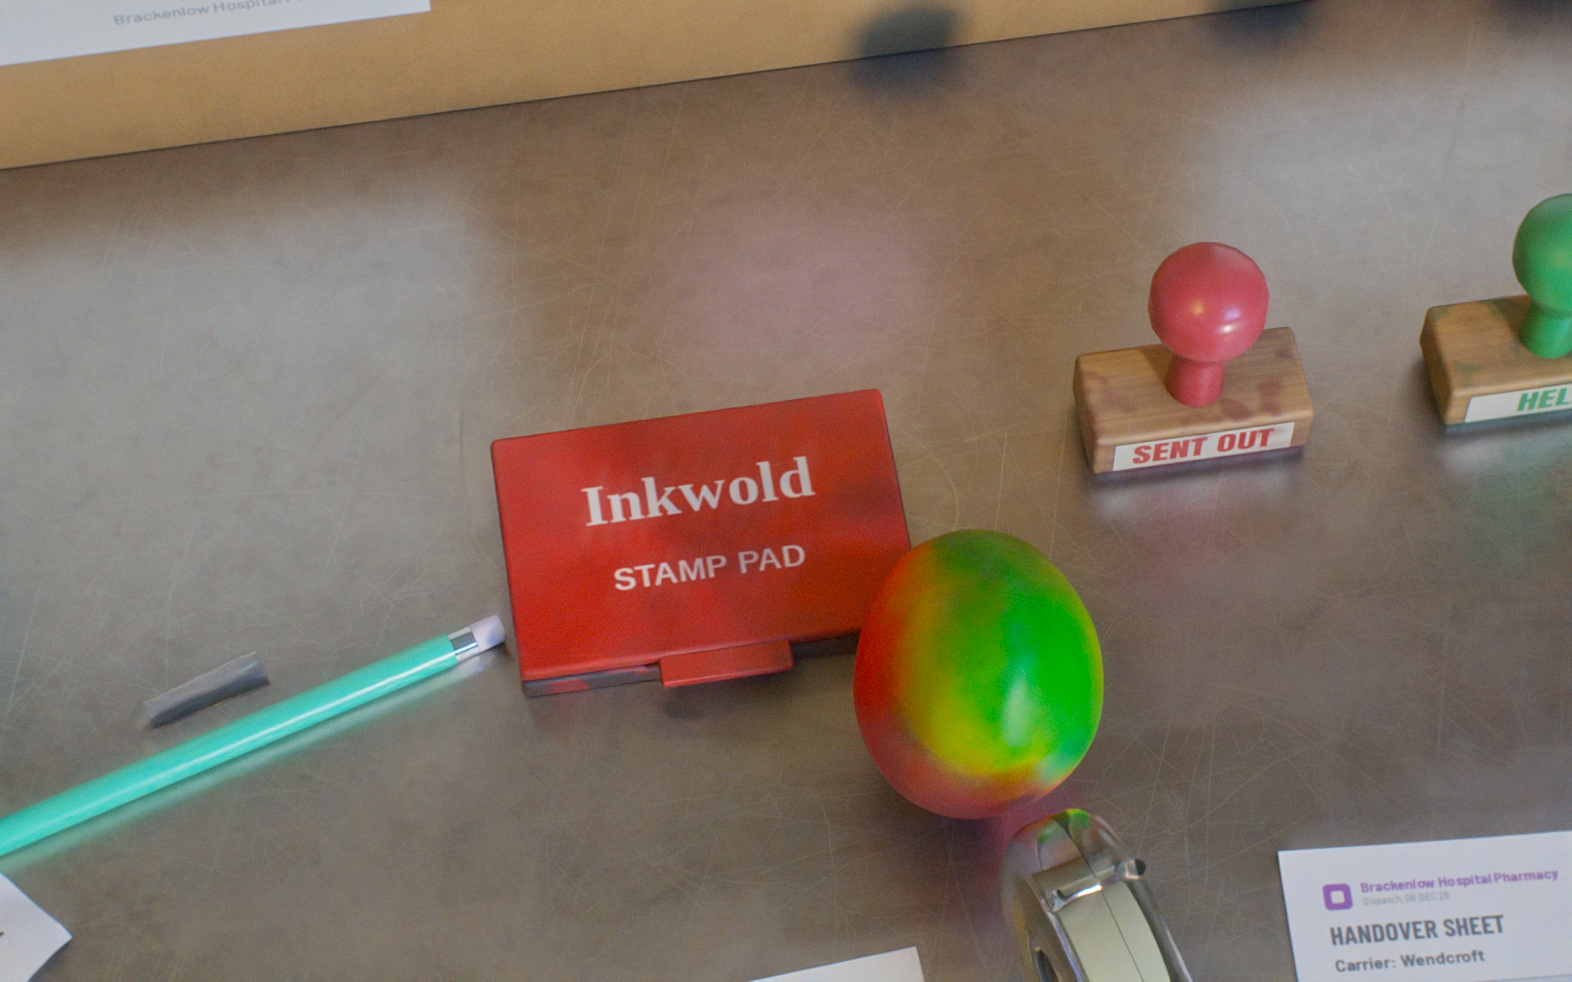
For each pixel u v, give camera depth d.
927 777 0.915
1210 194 1.066
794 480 1.002
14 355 1.041
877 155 1.074
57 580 1.005
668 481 1.002
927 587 0.919
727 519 0.996
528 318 1.046
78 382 1.037
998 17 1.084
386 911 0.955
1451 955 0.945
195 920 0.954
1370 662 0.990
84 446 1.026
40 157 1.071
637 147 1.076
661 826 0.967
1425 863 0.958
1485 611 0.997
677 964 0.947
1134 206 1.064
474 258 1.057
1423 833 0.965
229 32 1.033
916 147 1.075
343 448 1.025
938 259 1.056
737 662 0.976
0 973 0.941
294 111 1.070
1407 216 1.062
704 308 1.048
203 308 1.049
